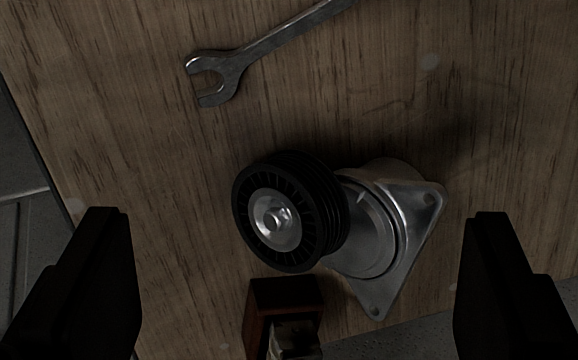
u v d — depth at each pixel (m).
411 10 0.328
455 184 0.415
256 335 0.425
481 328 0.123
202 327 0.450
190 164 0.359
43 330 0.106
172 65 0.319
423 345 0.508
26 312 0.123
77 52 0.304
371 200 0.335
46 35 0.296
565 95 0.387
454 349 0.503
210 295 0.431
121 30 0.302
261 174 0.343
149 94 0.326
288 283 0.430
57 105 0.319
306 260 0.344
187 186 0.369
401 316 0.493
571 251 0.488
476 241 0.128
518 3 0.340
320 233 0.328
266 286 0.426
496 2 0.336
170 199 0.372
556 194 0.443
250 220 0.356
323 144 0.371
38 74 0.307
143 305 0.423
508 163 0.413
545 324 0.106
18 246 0.641
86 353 0.117
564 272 0.503
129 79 0.319
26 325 0.107
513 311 0.110
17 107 0.318
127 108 0.329
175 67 0.320
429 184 0.319
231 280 0.426
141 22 0.302
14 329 0.119
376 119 0.368
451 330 0.515
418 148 0.389
